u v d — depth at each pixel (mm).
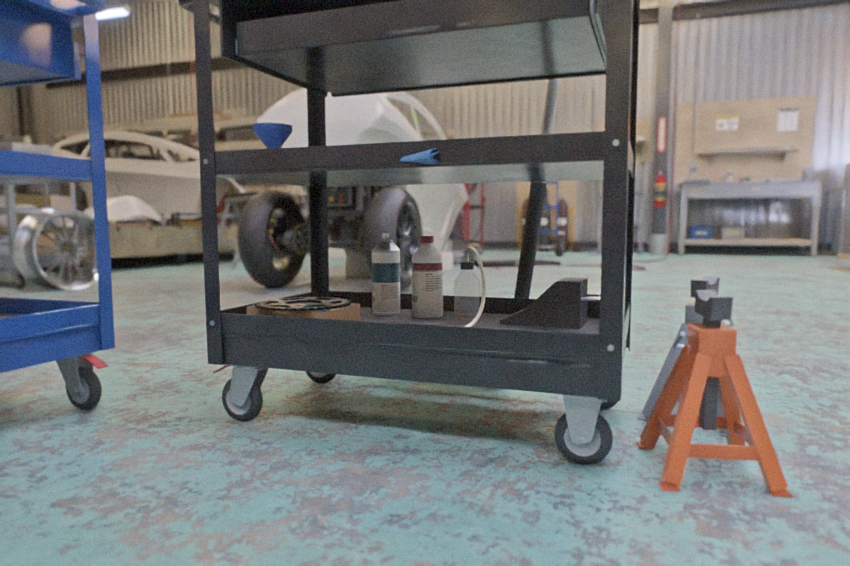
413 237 3914
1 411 1385
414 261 1415
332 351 1162
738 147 8057
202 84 1194
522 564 757
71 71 1349
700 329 1002
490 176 1273
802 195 7254
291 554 781
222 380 1653
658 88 8224
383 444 1169
